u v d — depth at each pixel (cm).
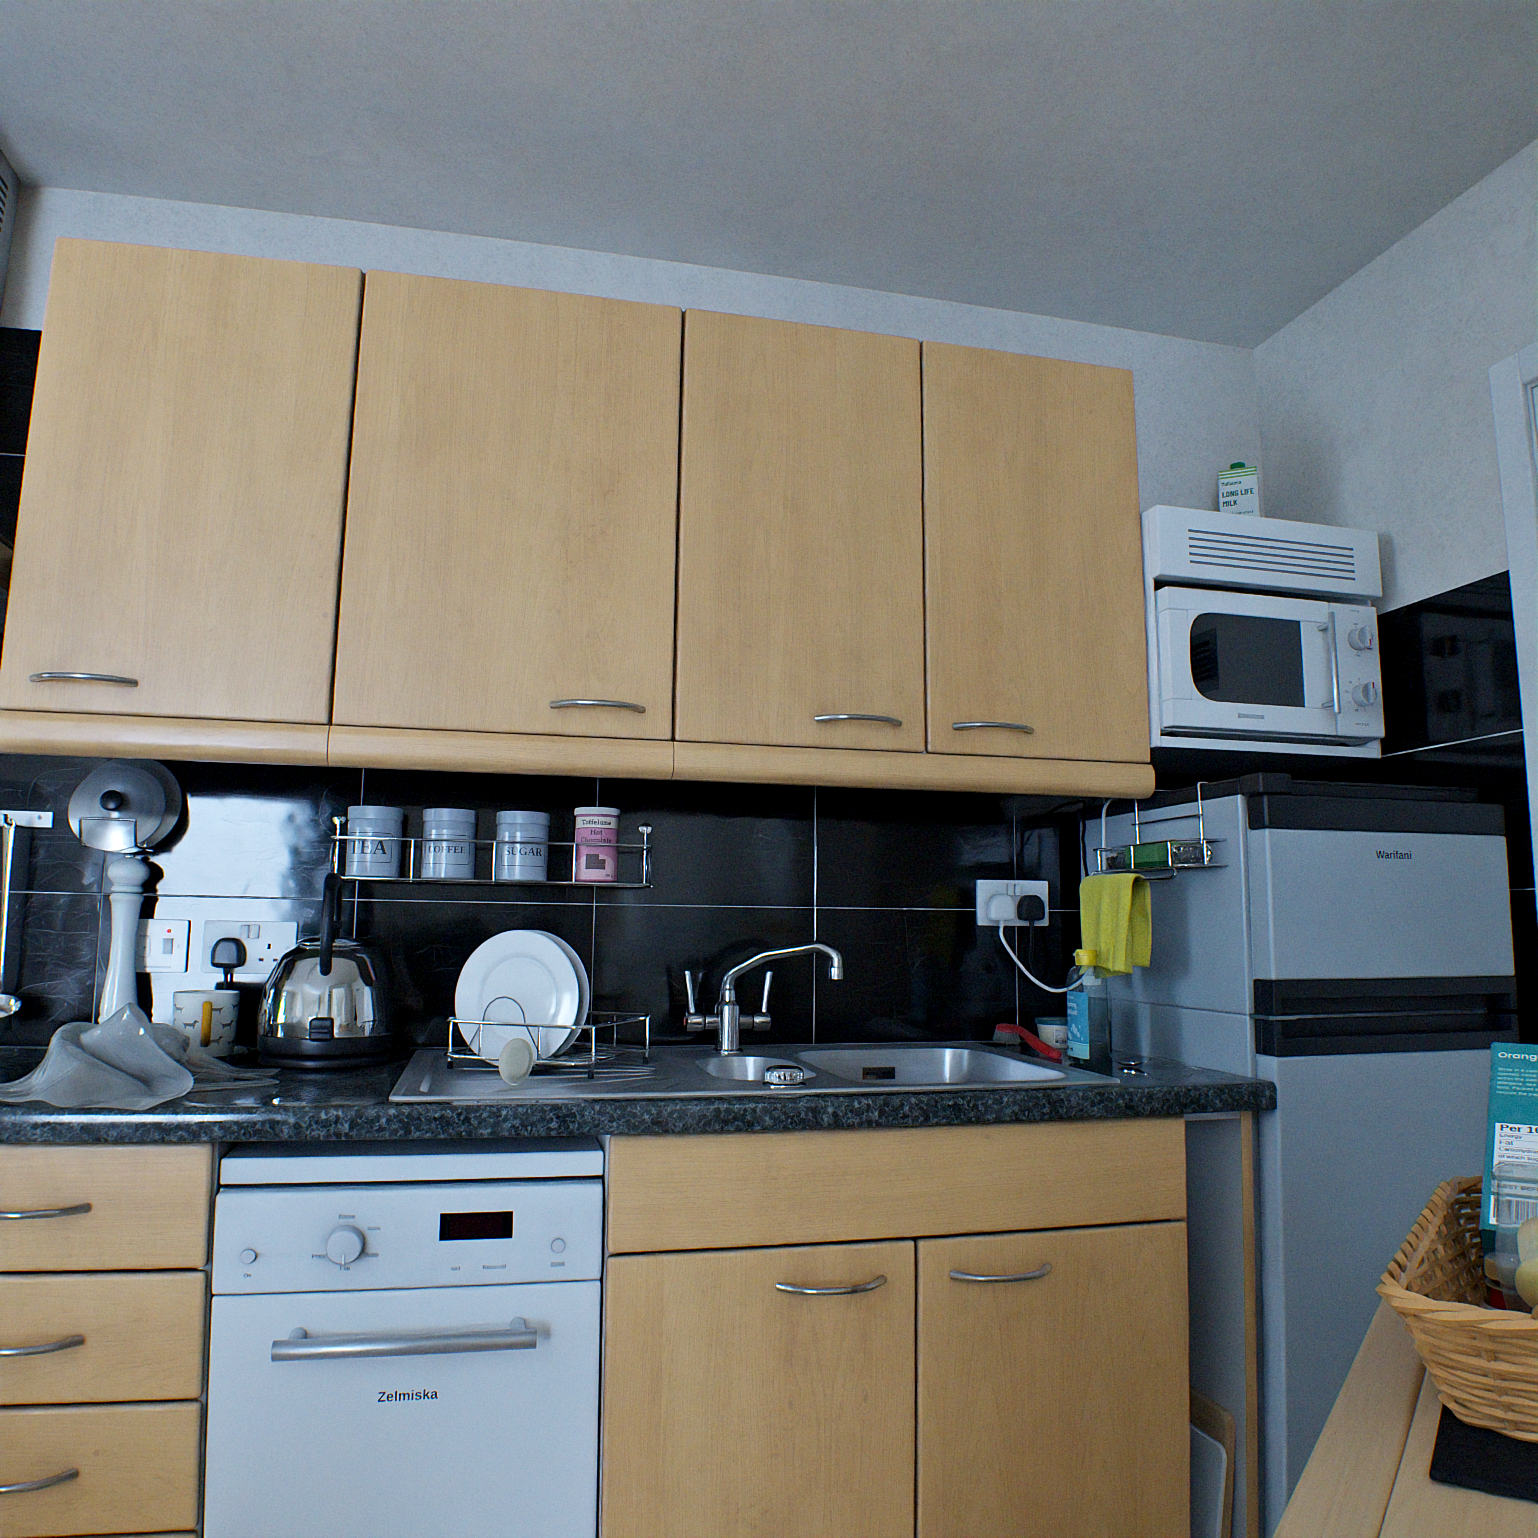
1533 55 156.5
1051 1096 147.5
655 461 176.4
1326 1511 52.1
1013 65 163.8
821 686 177.8
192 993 163.9
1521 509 174.9
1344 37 155.5
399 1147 137.5
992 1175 146.3
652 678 171.7
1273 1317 154.5
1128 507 195.0
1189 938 178.9
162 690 155.5
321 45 160.4
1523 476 174.6
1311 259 210.8
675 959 198.4
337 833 187.6
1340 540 199.9
